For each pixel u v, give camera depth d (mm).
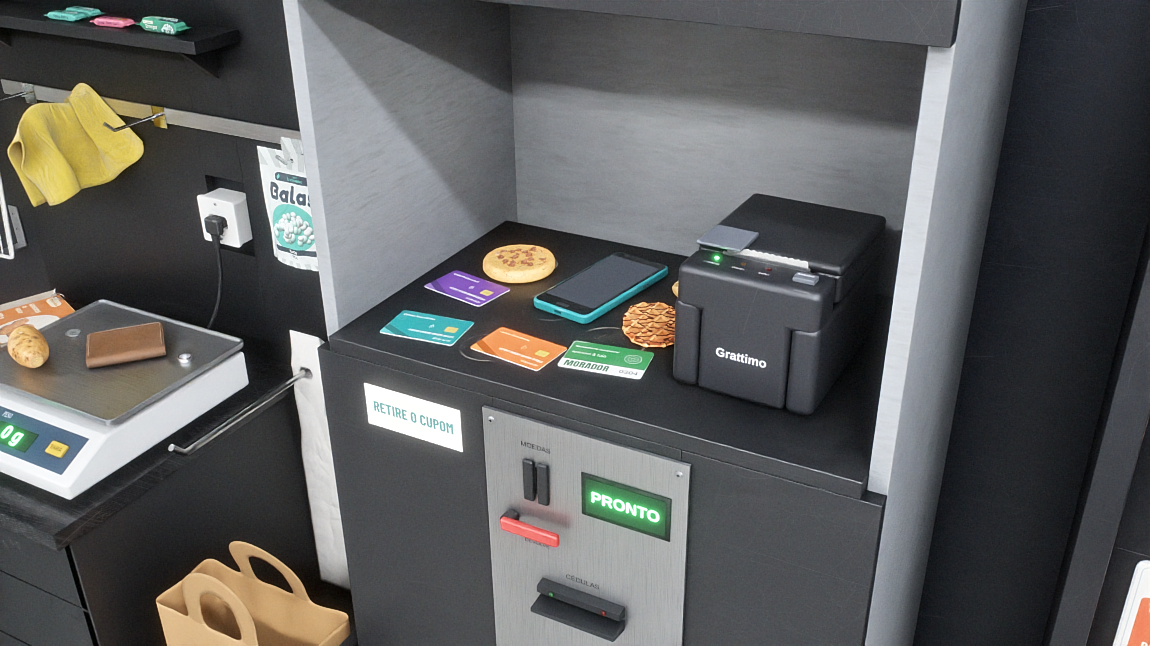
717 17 790
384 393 1131
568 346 1110
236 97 1590
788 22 767
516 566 1140
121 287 1919
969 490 1308
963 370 1247
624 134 1310
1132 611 987
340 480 1228
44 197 1713
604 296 1187
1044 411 1222
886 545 975
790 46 1168
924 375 959
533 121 1364
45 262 1998
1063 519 1266
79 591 1482
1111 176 1085
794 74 1179
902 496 1003
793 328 945
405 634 1292
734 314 969
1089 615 965
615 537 1053
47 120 1663
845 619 966
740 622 1028
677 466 979
